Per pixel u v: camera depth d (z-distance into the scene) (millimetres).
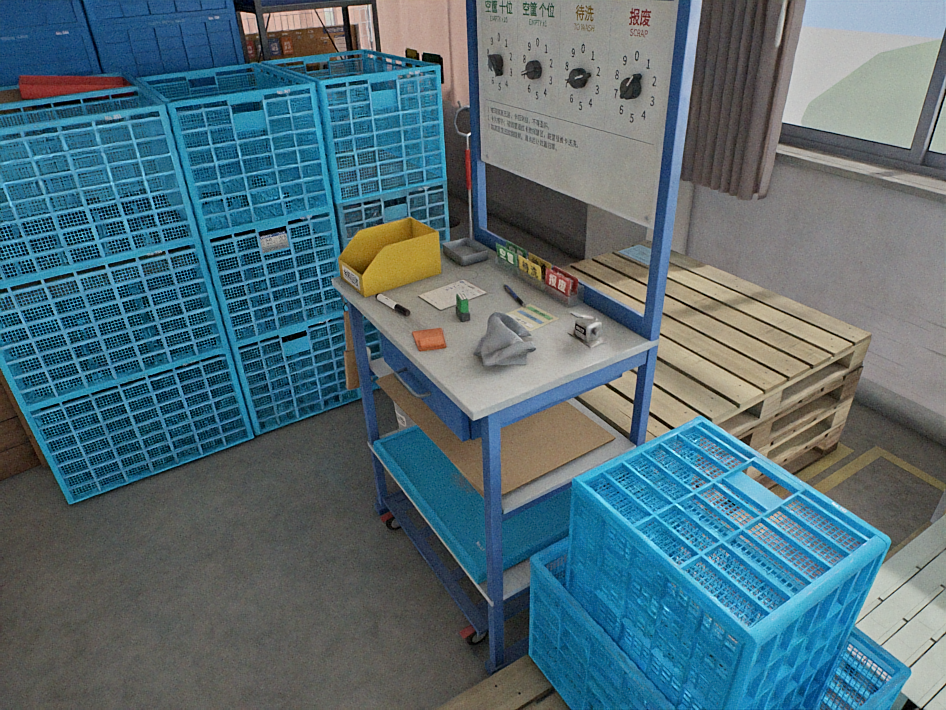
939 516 2085
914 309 2444
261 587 2062
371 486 2439
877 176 2375
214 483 2483
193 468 2561
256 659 1848
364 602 2002
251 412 2646
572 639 1457
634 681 1263
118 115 1939
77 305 2157
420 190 2893
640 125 1324
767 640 1005
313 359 2691
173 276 2235
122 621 1968
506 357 1396
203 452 2613
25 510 2390
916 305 2433
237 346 2486
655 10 1203
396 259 1727
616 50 1316
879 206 2438
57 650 1888
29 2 2478
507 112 1703
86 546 2231
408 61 2620
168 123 2023
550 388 1369
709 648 1076
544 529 1767
